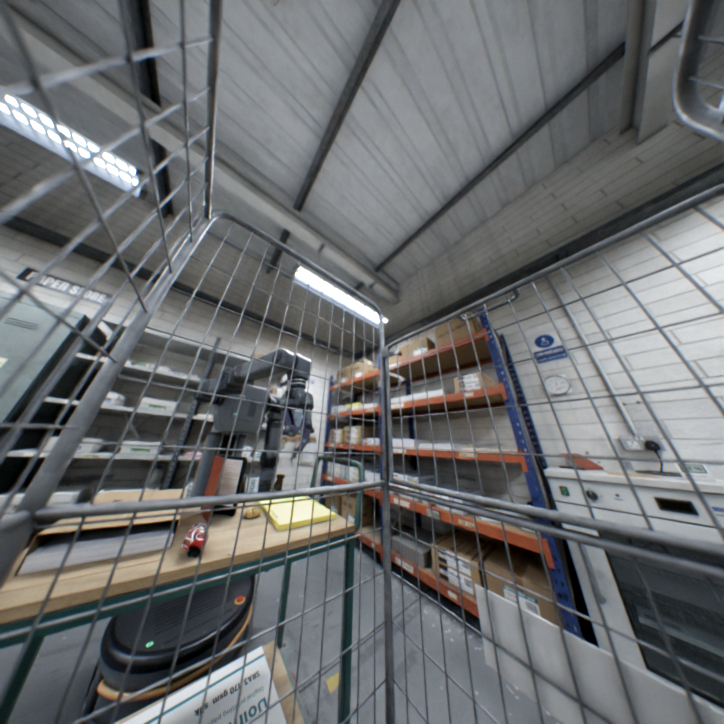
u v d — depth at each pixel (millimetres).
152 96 1483
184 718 433
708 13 209
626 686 194
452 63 1313
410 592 1243
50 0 1100
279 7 1136
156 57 1328
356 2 1114
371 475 1948
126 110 1334
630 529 222
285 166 1948
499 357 1270
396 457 2413
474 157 1771
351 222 2447
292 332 2942
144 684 540
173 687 553
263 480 1130
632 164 1349
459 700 683
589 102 1406
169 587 307
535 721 623
